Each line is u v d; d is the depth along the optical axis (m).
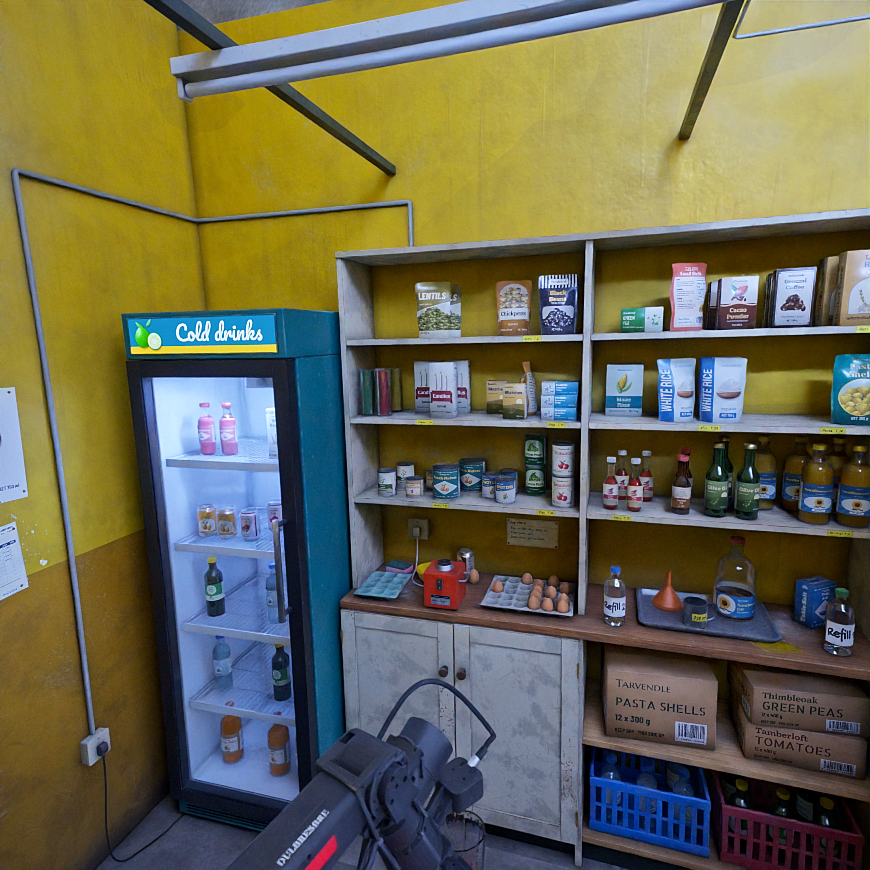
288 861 0.492
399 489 2.248
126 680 2.166
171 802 2.344
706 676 1.870
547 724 1.953
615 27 1.886
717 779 1.982
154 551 2.039
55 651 1.890
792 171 1.811
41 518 1.826
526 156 2.026
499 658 1.964
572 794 1.962
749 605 1.886
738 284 1.703
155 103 2.230
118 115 2.070
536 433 2.179
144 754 2.267
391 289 2.252
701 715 1.873
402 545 2.428
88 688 1.993
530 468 2.097
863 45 1.716
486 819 2.078
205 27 1.170
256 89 2.276
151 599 2.265
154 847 2.148
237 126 2.326
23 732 1.804
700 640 1.798
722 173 1.865
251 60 1.209
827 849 1.806
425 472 2.340
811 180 1.801
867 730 1.760
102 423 2.026
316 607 1.990
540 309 1.905
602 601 2.062
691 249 1.925
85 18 1.948
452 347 2.219
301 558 1.882
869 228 1.757
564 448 1.922
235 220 2.399
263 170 2.325
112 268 2.052
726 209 1.878
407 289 2.233
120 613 2.127
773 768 1.814
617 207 1.968
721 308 1.723
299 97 1.509
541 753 1.978
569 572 2.234
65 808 1.955
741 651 1.736
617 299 2.016
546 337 1.848
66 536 1.898
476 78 2.032
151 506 2.009
